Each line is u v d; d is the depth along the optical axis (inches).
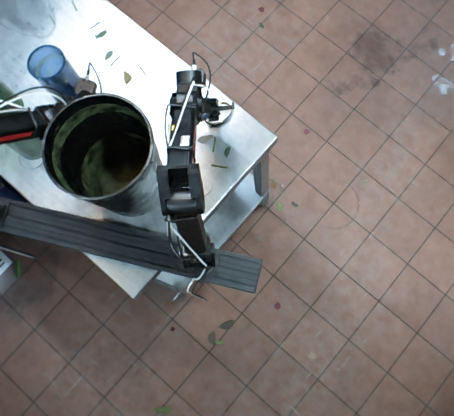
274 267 94.73
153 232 62.24
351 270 94.68
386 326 92.19
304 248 95.64
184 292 93.49
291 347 91.20
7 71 67.47
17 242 95.53
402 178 99.14
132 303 92.92
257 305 93.00
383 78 104.39
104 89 66.89
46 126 53.46
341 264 94.94
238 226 88.74
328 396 89.14
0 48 68.31
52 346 90.90
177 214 46.71
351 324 92.25
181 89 53.78
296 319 92.42
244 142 65.19
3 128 49.55
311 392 89.30
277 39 106.42
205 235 53.80
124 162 64.22
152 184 55.19
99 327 91.81
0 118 50.10
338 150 100.47
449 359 90.78
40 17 69.51
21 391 88.92
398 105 102.93
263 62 105.09
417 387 89.57
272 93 103.38
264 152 65.01
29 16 69.55
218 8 108.17
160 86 67.04
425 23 107.66
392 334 91.84
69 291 93.36
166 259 60.25
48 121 53.18
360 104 102.92
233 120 65.92
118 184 63.51
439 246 95.88
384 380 89.85
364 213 97.37
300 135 101.19
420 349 91.20
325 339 91.57
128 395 88.95
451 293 93.71
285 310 92.81
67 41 68.61
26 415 87.93
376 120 102.09
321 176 99.13
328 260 95.11
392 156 100.24
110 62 67.86
